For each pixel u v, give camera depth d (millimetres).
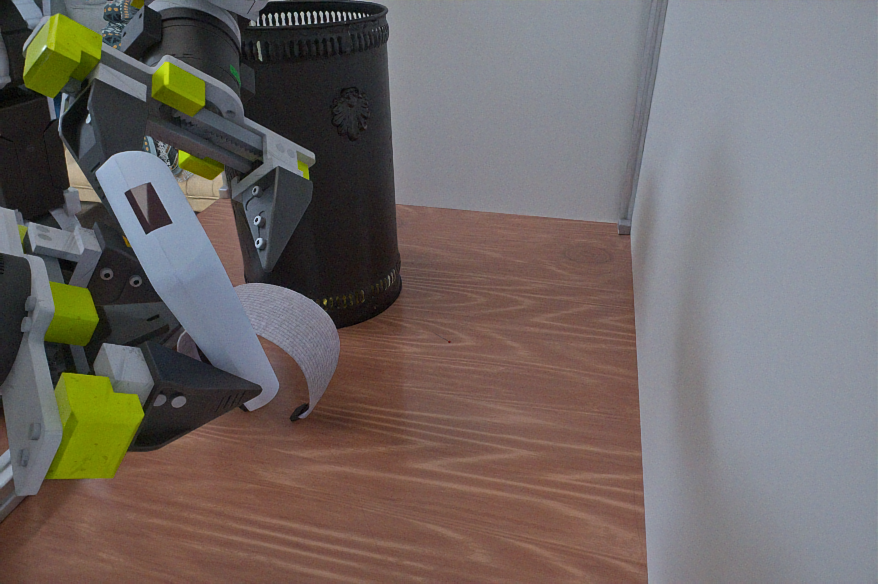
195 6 343
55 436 191
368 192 693
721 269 354
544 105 924
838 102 213
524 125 947
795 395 222
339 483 550
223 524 514
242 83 371
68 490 547
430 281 847
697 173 461
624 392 647
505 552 488
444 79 939
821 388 201
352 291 738
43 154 544
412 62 937
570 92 905
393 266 785
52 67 271
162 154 2073
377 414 625
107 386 210
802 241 233
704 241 409
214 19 347
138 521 518
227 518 519
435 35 909
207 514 523
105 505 532
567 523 510
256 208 349
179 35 333
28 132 522
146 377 226
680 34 642
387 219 741
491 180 1007
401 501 532
